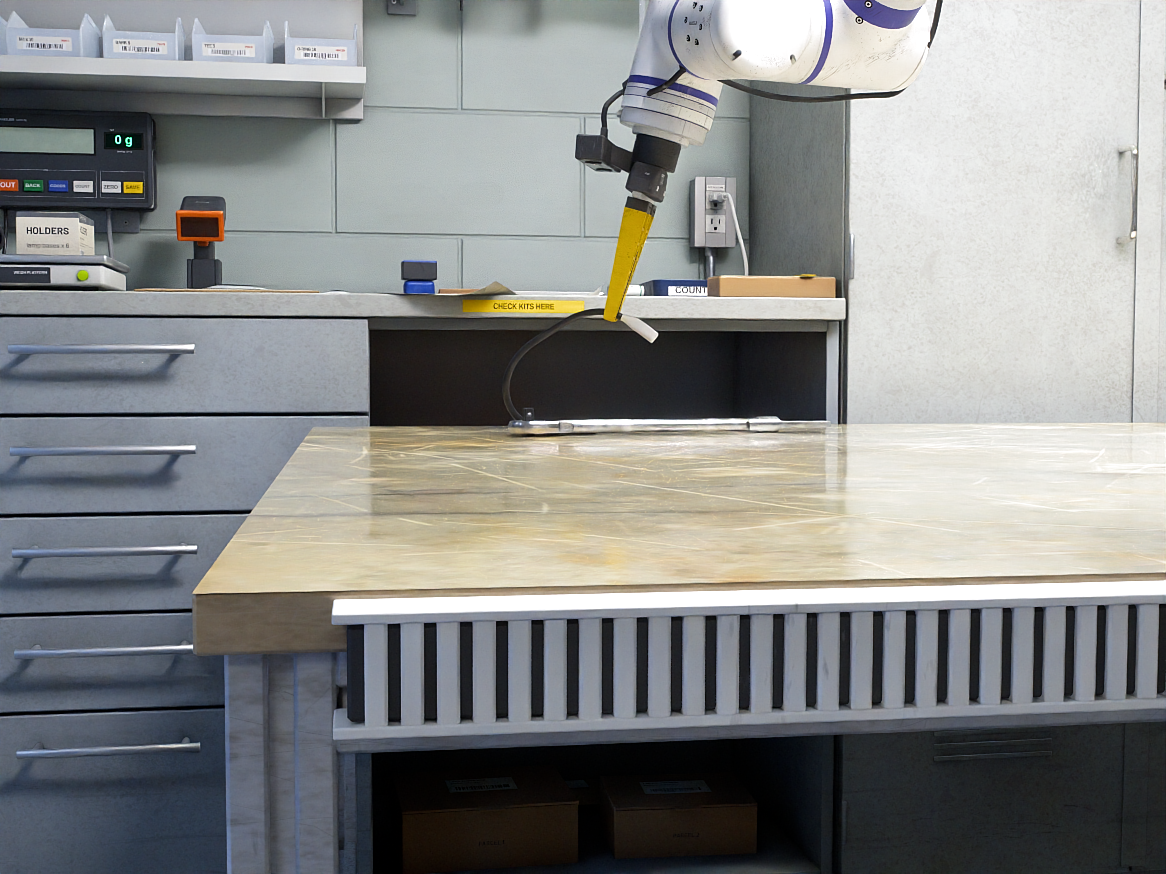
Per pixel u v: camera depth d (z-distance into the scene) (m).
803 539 0.677
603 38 2.388
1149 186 2.046
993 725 0.577
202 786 1.854
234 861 0.534
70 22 2.229
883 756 2.027
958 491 0.927
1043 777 2.071
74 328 1.796
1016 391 2.032
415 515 0.778
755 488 0.946
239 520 1.844
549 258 2.392
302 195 2.319
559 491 0.922
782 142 2.258
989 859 2.064
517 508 0.816
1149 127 2.041
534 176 2.381
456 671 0.502
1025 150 2.015
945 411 2.015
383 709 0.499
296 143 2.313
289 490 0.925
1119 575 0.571
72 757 1.824
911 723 0.571
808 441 1.495
